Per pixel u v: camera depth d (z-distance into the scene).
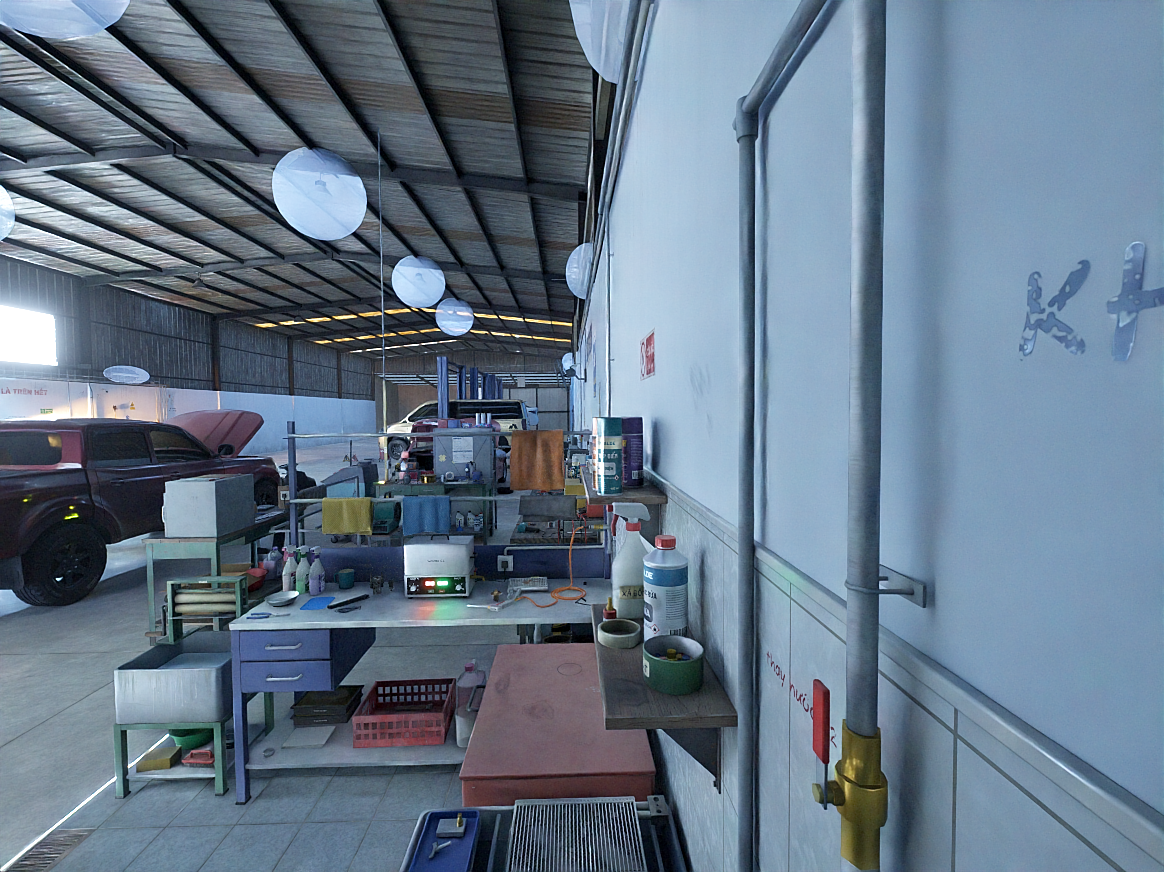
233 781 2.567
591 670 1.844
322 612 2.498
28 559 4.680
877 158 0.368
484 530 7.071
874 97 0.367
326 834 2.237
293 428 2.883
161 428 6.367
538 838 1.117
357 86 7.388
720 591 0.859
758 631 0.688
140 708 2.444
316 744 2.543
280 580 5.129
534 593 2.734
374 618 2.419
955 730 0.338
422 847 1.146
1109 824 0.237
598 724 1.524
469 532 7.130
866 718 0.383
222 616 2.701
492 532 7.648
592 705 1.623
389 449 17.044
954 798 0.339
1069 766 0.257
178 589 2.738
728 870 0.830
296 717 2.710
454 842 1.161
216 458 7.244
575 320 13.131
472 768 1.340
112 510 5.458
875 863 0.385
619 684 0.860
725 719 0.772
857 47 0.372
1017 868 0.292
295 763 2.427
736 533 0.757
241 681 2.385
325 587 2.860
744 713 0.691
